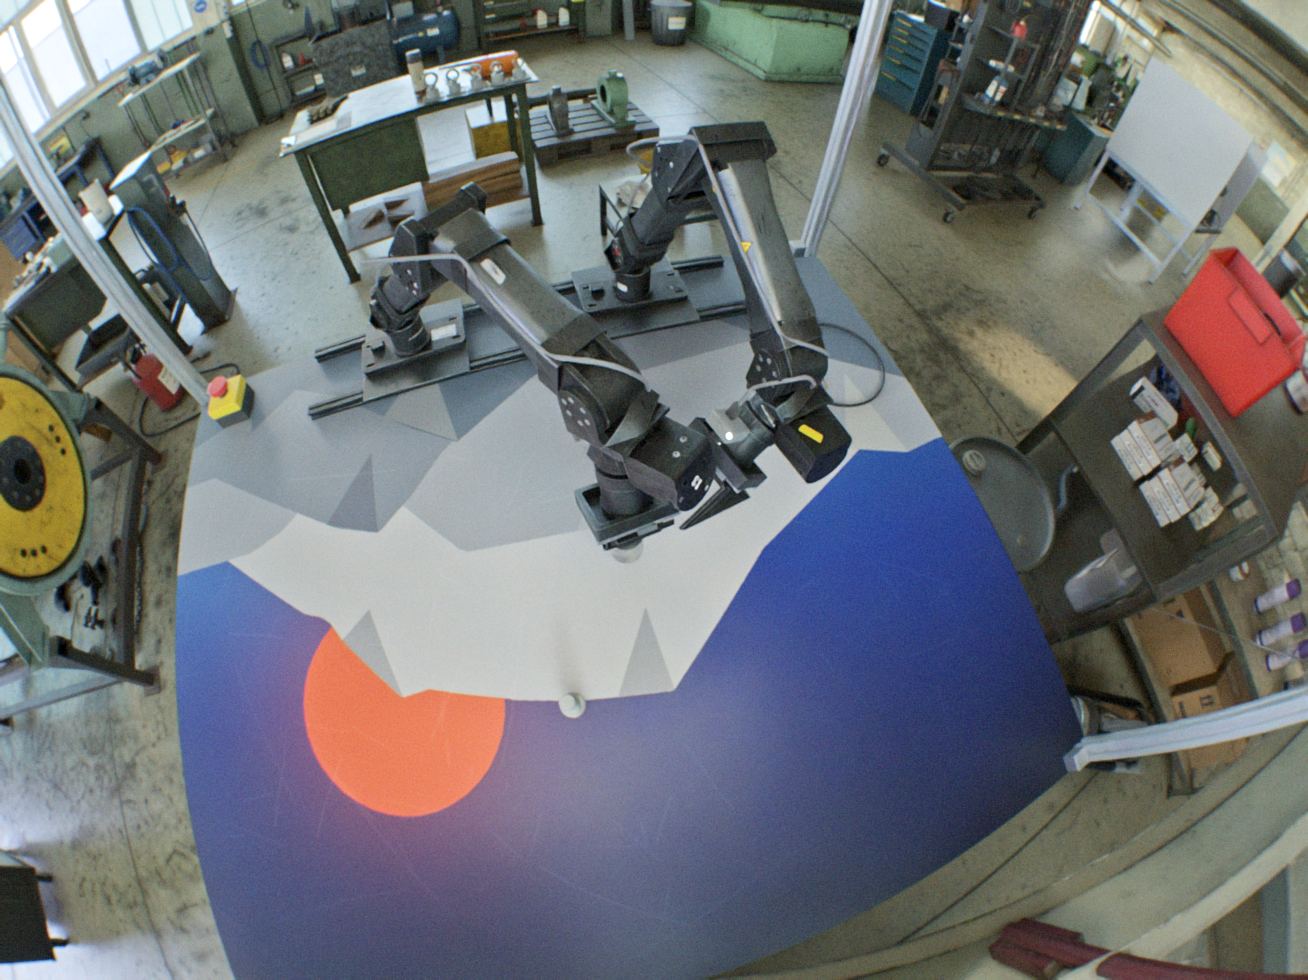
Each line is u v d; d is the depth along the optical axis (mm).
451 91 1659
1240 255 668
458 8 3768
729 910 457
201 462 704
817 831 505
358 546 654
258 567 625
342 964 374
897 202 2781
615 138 2966
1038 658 605
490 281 412
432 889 448
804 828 507
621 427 440
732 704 581
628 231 695
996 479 1124
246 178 2950
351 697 554
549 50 4108
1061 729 550
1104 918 351
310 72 3604
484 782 521
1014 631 626
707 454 457
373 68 3105
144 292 1605
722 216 475
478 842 485
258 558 632
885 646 618
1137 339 813
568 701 517
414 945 407
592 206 2528
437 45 3713
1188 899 252
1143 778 1185
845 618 637
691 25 4834
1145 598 930
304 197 2686
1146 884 345
